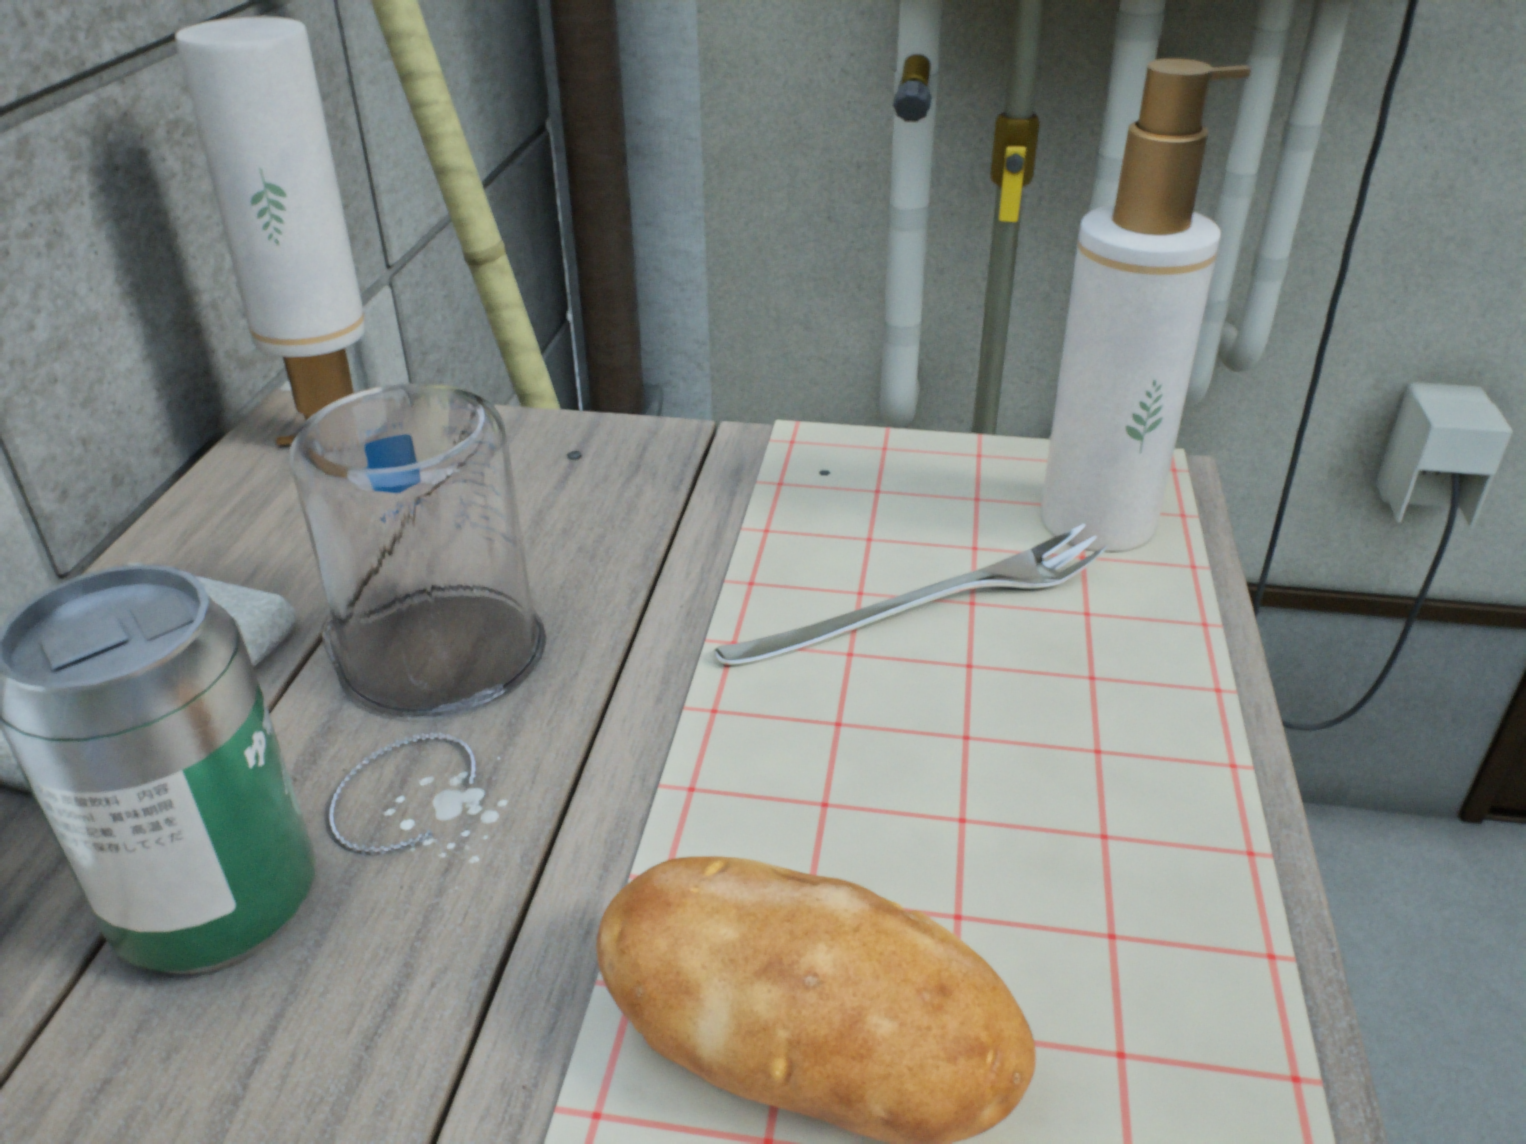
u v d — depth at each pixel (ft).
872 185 3.927
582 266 3.974
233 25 1.823
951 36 3.634
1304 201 3.739
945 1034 1.041
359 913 1.349
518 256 3.792
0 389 1.773
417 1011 1.249
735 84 3.815
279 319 1.956
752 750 1.540
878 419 4.409
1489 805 4.915
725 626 1.742
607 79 3.631
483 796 1.488
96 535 2.003
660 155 3.984
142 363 2.079
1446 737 4.782
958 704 1.604
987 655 1.684
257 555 1.905
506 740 1.567
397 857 1.412
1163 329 1.661
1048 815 1.447
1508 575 4.355
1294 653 4.672
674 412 4.531
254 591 1.727
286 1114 1.160
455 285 3.338
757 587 1.815
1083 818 1.442
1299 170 3.279
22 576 1.844
